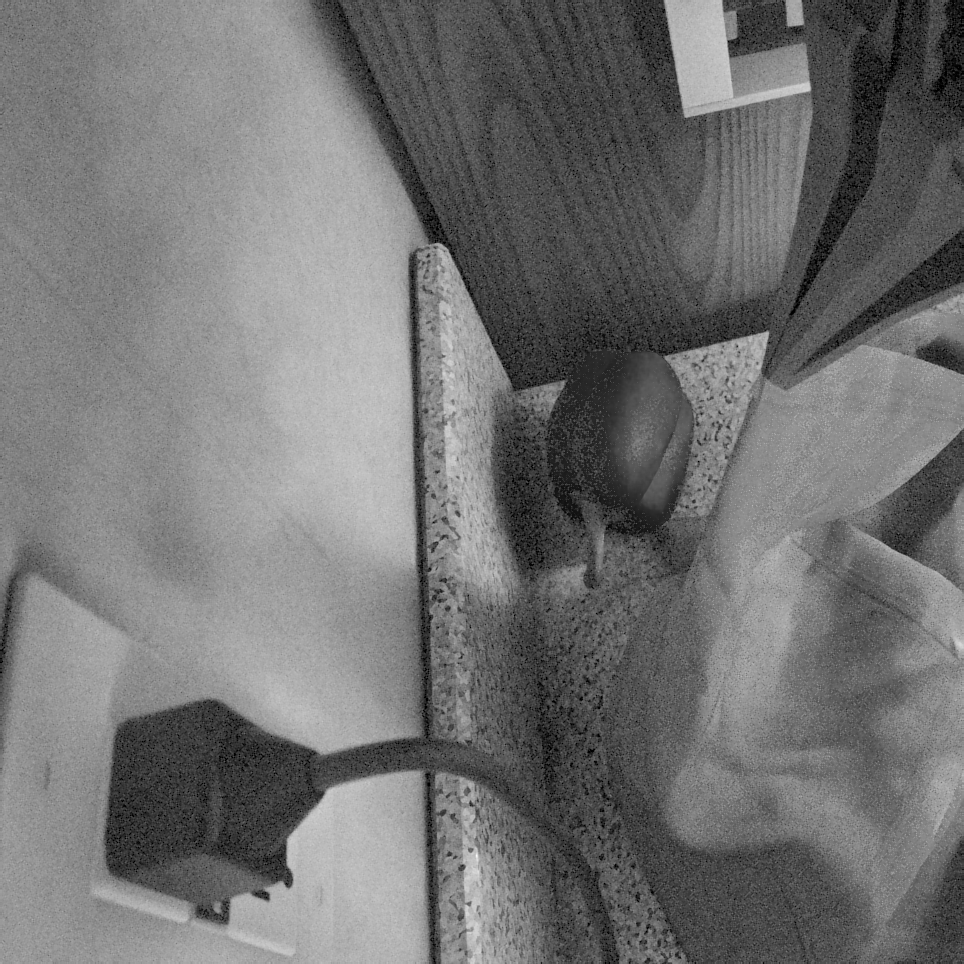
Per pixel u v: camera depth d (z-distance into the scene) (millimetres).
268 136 326
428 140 449
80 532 201
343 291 368
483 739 384
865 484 375
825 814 389
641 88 457
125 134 242
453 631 382
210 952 212
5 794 165
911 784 397
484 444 464
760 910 418
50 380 200
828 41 228
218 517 254
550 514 517
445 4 403
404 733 352
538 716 476
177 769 188
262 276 303
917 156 215
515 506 504
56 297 206
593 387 467
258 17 334
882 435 343
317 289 344
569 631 492
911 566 447
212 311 270
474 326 485
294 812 198
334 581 317
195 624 236
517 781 232
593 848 452
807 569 458
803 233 251
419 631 385
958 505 476
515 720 435
